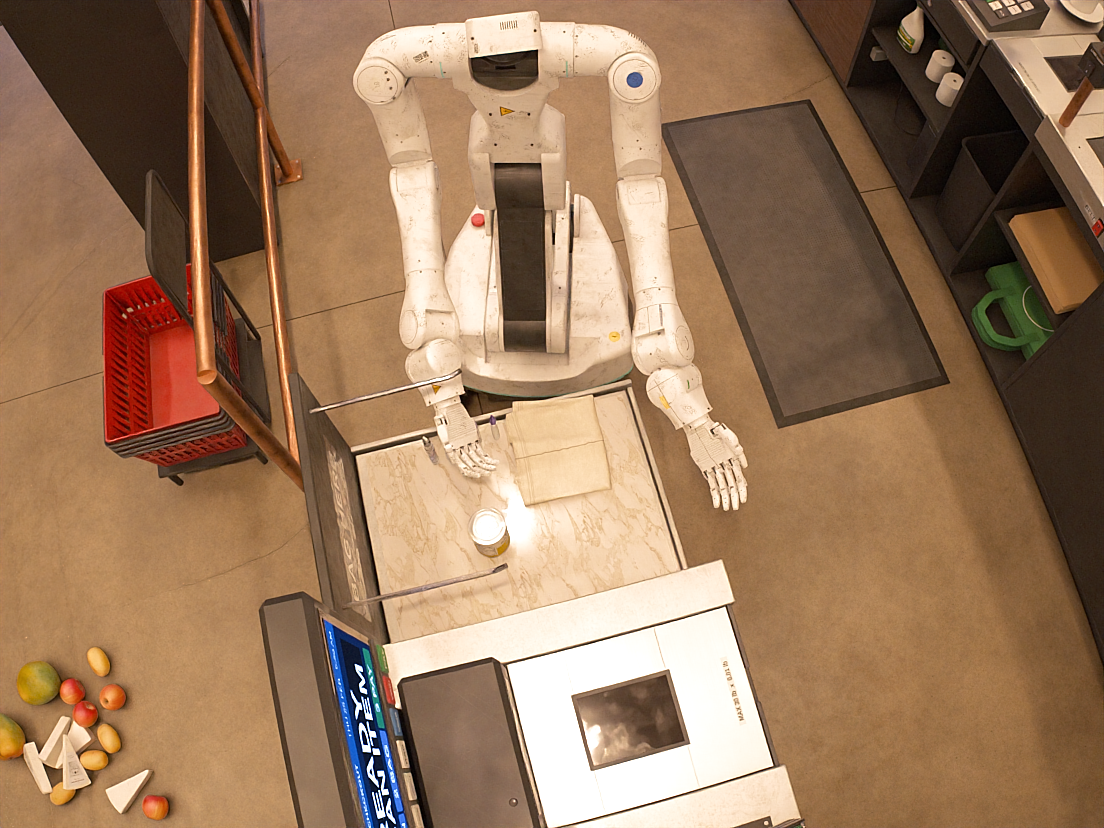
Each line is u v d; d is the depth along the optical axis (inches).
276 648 34.72
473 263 89.63
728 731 53.70
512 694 55.43
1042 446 88.07
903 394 99.01
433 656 55.99
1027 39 77.61
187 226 76.78
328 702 34.11
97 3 66.92
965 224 96.70
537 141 65.90
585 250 89.93
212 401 91.94
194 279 62.74
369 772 36.43
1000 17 76.74
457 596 67.52
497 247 77.81
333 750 33.21
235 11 113.11
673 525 69.57
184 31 83.75
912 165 105.06
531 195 72.79
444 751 48.65
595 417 72.39
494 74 58.38
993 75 79.10
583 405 72.78
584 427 72.14
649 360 62.41
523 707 54.64
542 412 72.76
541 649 56.05
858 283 104.51
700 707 54.36
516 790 47.73
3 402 101.55
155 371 93.58
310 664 34.46
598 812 51.96
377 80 57.51
